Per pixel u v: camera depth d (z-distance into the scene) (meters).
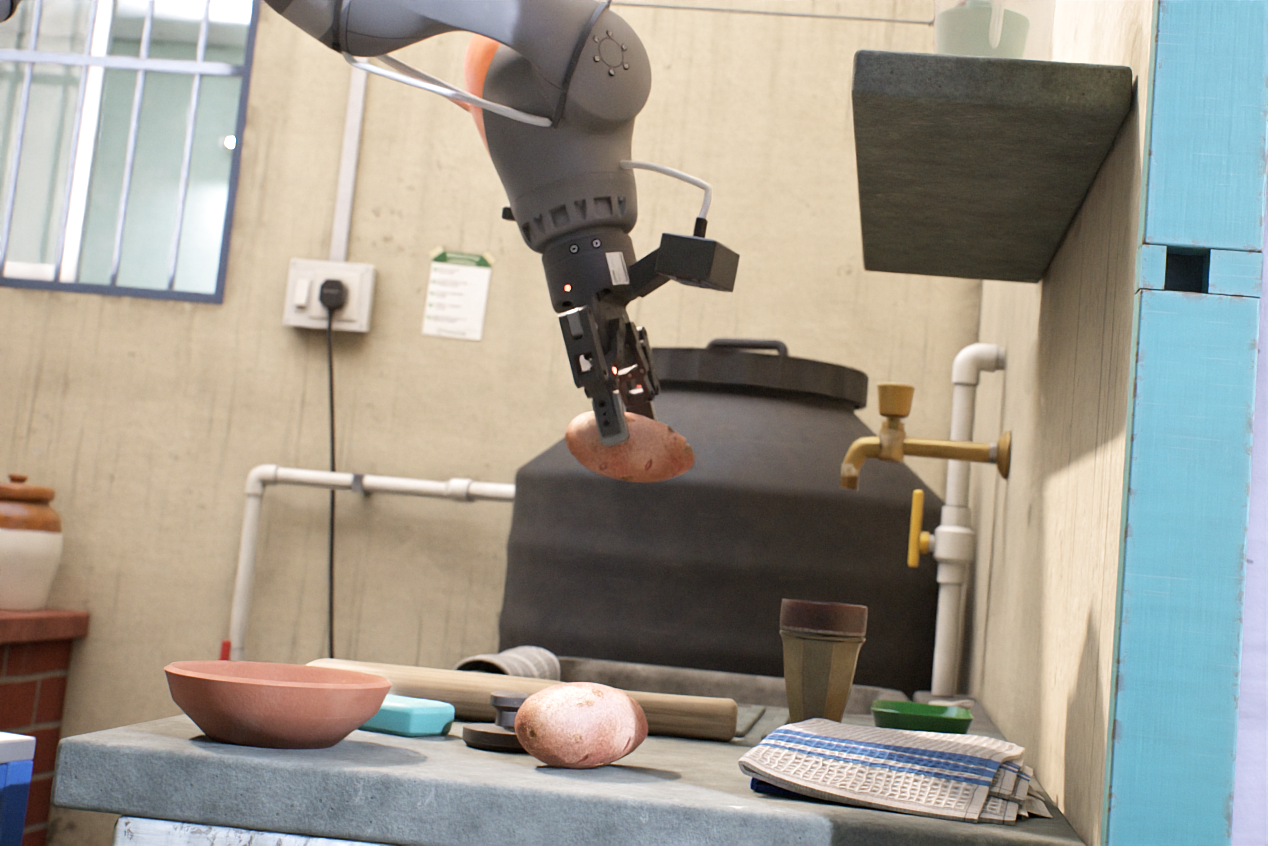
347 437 3.016
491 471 2.987
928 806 1.016
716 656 2.234
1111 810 0.838
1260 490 0.873
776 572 2.253
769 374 2.430
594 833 0.977
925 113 1.078
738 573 2.248
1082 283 1.275
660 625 2.251
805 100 3.027
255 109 3.107
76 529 3.036
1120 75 1.038
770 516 2.263
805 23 3.044
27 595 2.867
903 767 1.063
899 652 2.345
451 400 3.009
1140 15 1.044
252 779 0.997
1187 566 0.850
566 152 1.363
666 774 1.097
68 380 3.072
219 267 3.079
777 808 0.989
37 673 2.887
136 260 6.553
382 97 3.092
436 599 2.968
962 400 2.115
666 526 2.268
